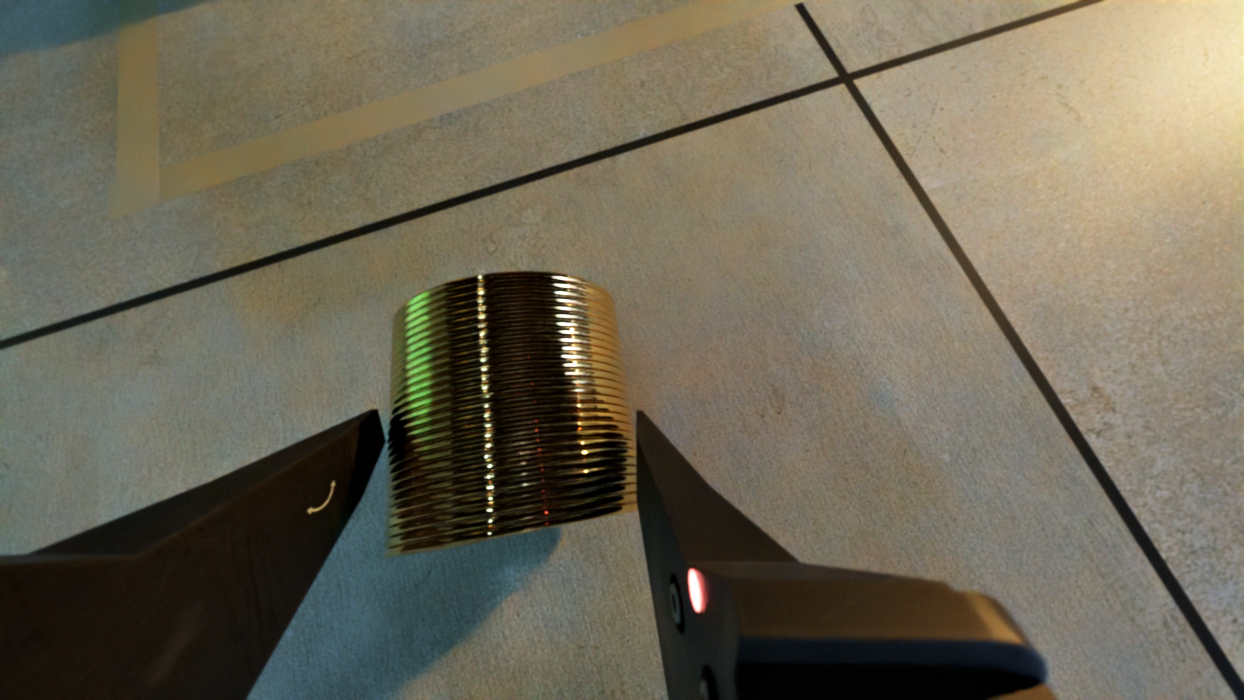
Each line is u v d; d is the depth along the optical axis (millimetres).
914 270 184
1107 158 195
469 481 103
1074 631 145
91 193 216
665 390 175
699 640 62
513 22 236
